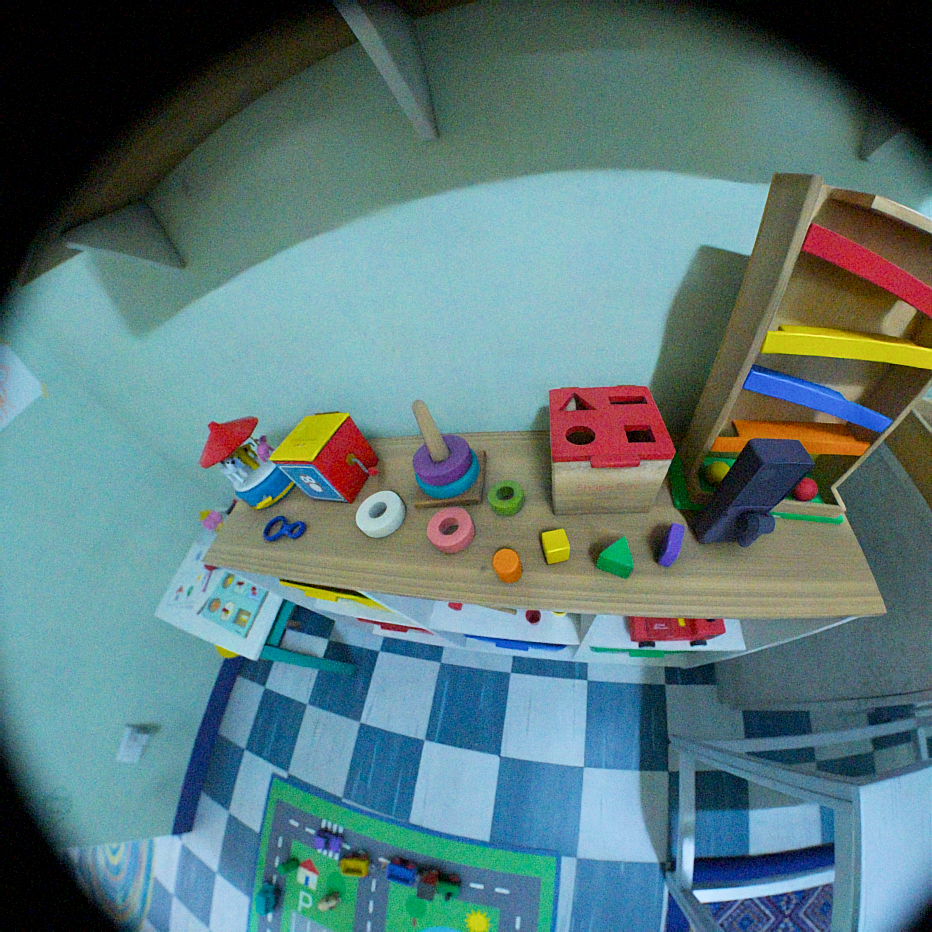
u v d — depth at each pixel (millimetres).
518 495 441
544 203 262
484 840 738
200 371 485
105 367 437
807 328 241
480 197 261
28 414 337
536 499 465
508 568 360
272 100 138
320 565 449
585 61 131
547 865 675
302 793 834
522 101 171
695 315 346
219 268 309
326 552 462
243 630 682
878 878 133
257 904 540
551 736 902
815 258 185
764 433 352
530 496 470
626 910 566
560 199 256
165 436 689
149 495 772
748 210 219
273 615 725
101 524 604
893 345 177
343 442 473
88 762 433
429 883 617
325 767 893
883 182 127
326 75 130
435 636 1083
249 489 511
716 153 180
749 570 351
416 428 612
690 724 852
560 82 152
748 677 733
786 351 230
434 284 358
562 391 409
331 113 168
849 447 293
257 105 138
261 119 153
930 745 556
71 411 467
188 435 681
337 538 476
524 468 507
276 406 578
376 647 1149
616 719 903
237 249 289
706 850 626
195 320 380
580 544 410
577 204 258
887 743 630
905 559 314
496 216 279
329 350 456
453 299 376
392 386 521
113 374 461
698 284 310
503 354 448
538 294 360
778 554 356
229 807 787
